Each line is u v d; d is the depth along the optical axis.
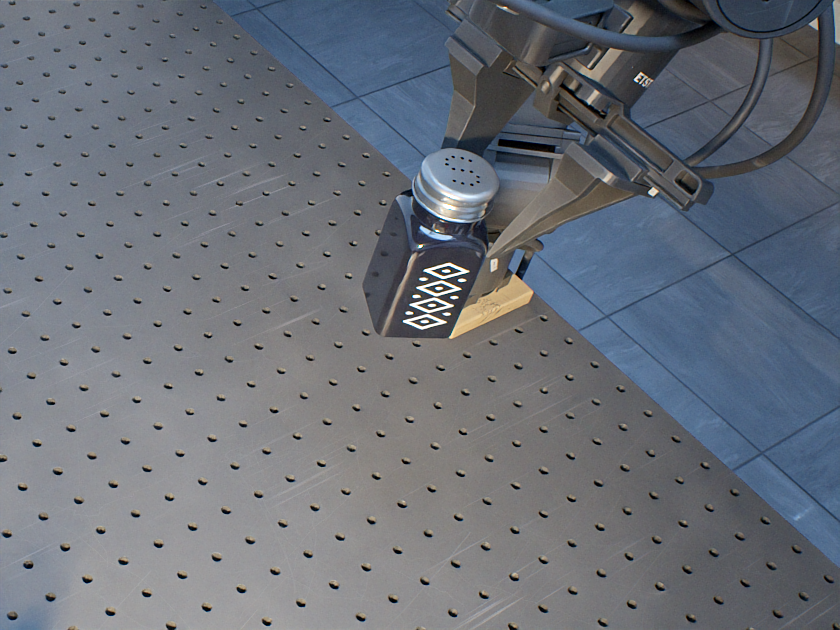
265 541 0.832
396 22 2.601
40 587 0.795
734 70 2.600
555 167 0.868
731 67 2.606
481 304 0.971
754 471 1.923
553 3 0.595
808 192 2.366
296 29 2.553
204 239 1.009
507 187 0.871
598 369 0.957
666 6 0.627
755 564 0.855
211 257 0.997
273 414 0.901
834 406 2.024
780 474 1.924
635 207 2.294
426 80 2.483
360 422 0.903
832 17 0.628
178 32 1.184
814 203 2.347
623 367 2.037
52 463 0.856
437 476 0.878
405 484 0.872
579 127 2.430
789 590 0.844
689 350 2.075
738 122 0.790
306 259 1.005
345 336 0.955
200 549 0.823
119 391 0.902
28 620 0.779
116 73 1.136
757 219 2.303
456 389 0.931
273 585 0.811
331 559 0.827
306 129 1.109
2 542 0.813
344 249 1.016
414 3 2.651
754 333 2.114
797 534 0.874
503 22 0.606
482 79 0.694
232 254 1.001
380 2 2.642
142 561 0.813
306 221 1.033
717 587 0.840
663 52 0.649
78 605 0.789
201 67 1.153
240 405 0.903
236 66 1.159
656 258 2.211
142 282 0.972
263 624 0.792
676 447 0.915
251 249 1.007
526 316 0.986
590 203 0.696
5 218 1.004
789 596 0.841
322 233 1.026
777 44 2.675
